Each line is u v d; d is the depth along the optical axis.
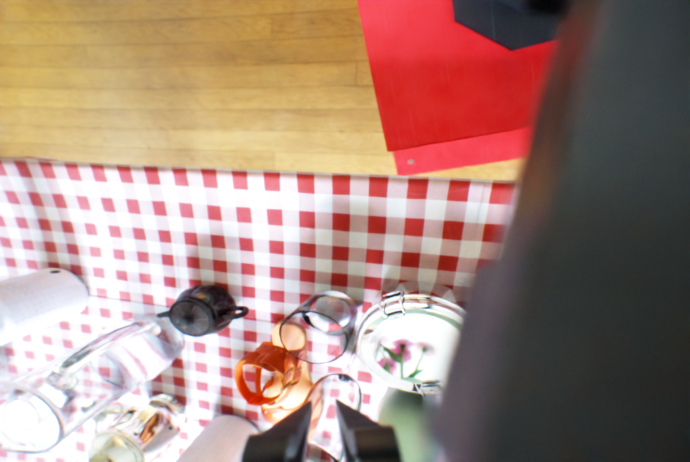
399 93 0.476
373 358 0.405
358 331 0.400
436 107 0.470
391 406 0.431
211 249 0.519
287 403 0.553
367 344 0.401
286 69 1.132
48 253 0.602
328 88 1.116
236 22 1.132
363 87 1.090
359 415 0.194
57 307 0.548
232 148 1.248
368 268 0.468
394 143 0.494
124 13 1.215
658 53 0.051
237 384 0.446
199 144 1.275
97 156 1.395
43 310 0.529
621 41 0.052
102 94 1.317
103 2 1.223
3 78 1.401
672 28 0.052
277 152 1.212
